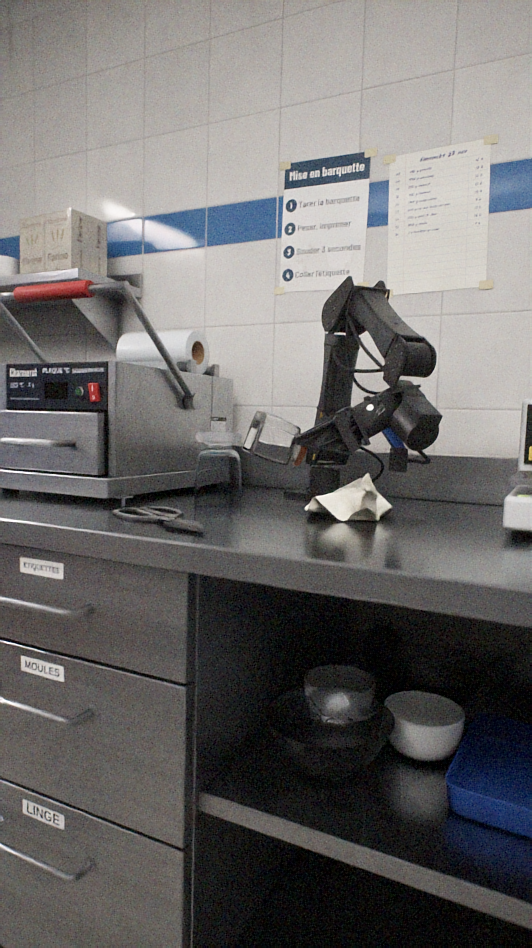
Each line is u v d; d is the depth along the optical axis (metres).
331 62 1.365
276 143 1.436
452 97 1.259
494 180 1.235
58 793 0.944
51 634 0.926
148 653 0.846
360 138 1.348
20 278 1.502
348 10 1.340
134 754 0.870
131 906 0.893
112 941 0.915
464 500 1.291
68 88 1.697
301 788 0.878
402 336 0.998
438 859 0.741
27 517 0.943
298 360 1.451
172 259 1.586
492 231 1.243
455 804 0.822
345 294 1.131
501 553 0.773
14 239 1.827
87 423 1.099
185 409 1.296
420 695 1.048
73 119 1.697
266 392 1.494
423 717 1.045
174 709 0.833
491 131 1.231
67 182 1.722
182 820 0.841
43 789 0.958
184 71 1.531
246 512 1.064
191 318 1.574
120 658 0.869
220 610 0.888
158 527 0.889
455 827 0.802
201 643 0.846
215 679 0.888
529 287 1.220
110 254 1.673
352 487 1.102
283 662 1.109
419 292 1.314
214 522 0.947
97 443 1.093
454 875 0.716
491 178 1.237
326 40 1.366
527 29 1.190
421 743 0.930
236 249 1.502
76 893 0.942
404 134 1.306
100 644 0.884
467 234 1.263
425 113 1.284
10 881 1.008
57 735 0.936
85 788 0.917
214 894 0.929
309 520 0.995
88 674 0.898
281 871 1.168
